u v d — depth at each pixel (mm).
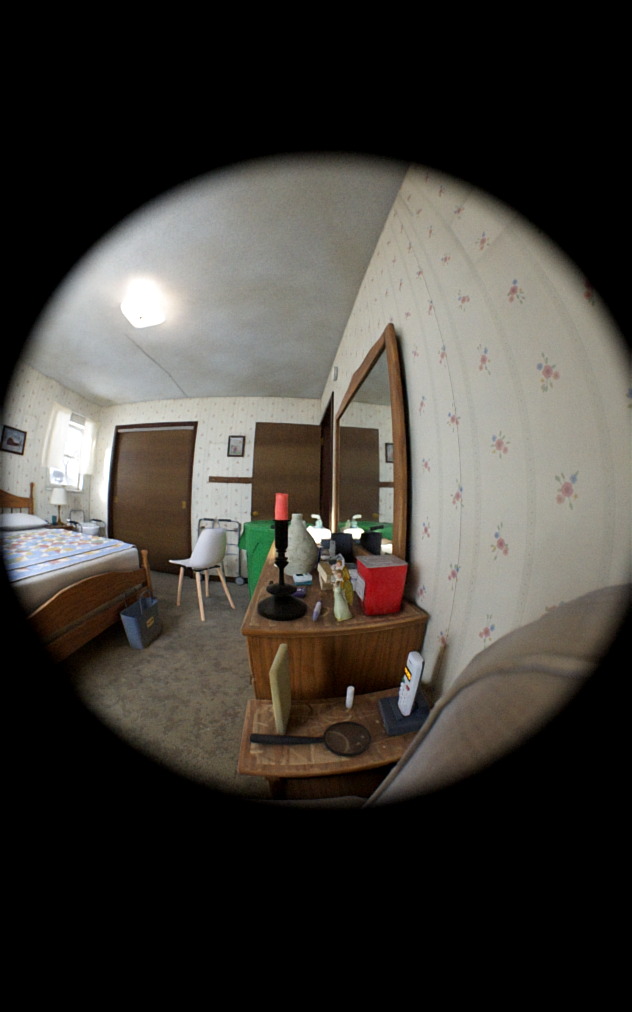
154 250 671
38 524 1166
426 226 416
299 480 2820
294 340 1808
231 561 2763
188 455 2800
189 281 997
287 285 1177
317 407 3077
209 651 1241
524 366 269
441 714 60
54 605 533
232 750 498
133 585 1305
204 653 1203
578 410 185
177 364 1975
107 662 750
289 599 550
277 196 536
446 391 504
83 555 976
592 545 161
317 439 2897
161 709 605
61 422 1714
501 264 240
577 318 147
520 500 300
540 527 254
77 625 674
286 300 1320
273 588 547
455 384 467
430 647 485
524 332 250
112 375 1859
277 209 613
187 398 2831
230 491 2834
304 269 1046
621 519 124
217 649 1287
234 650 1316
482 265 287
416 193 387
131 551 1413
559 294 159
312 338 1784
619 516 128
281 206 598
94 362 1513
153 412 2740
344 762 221
